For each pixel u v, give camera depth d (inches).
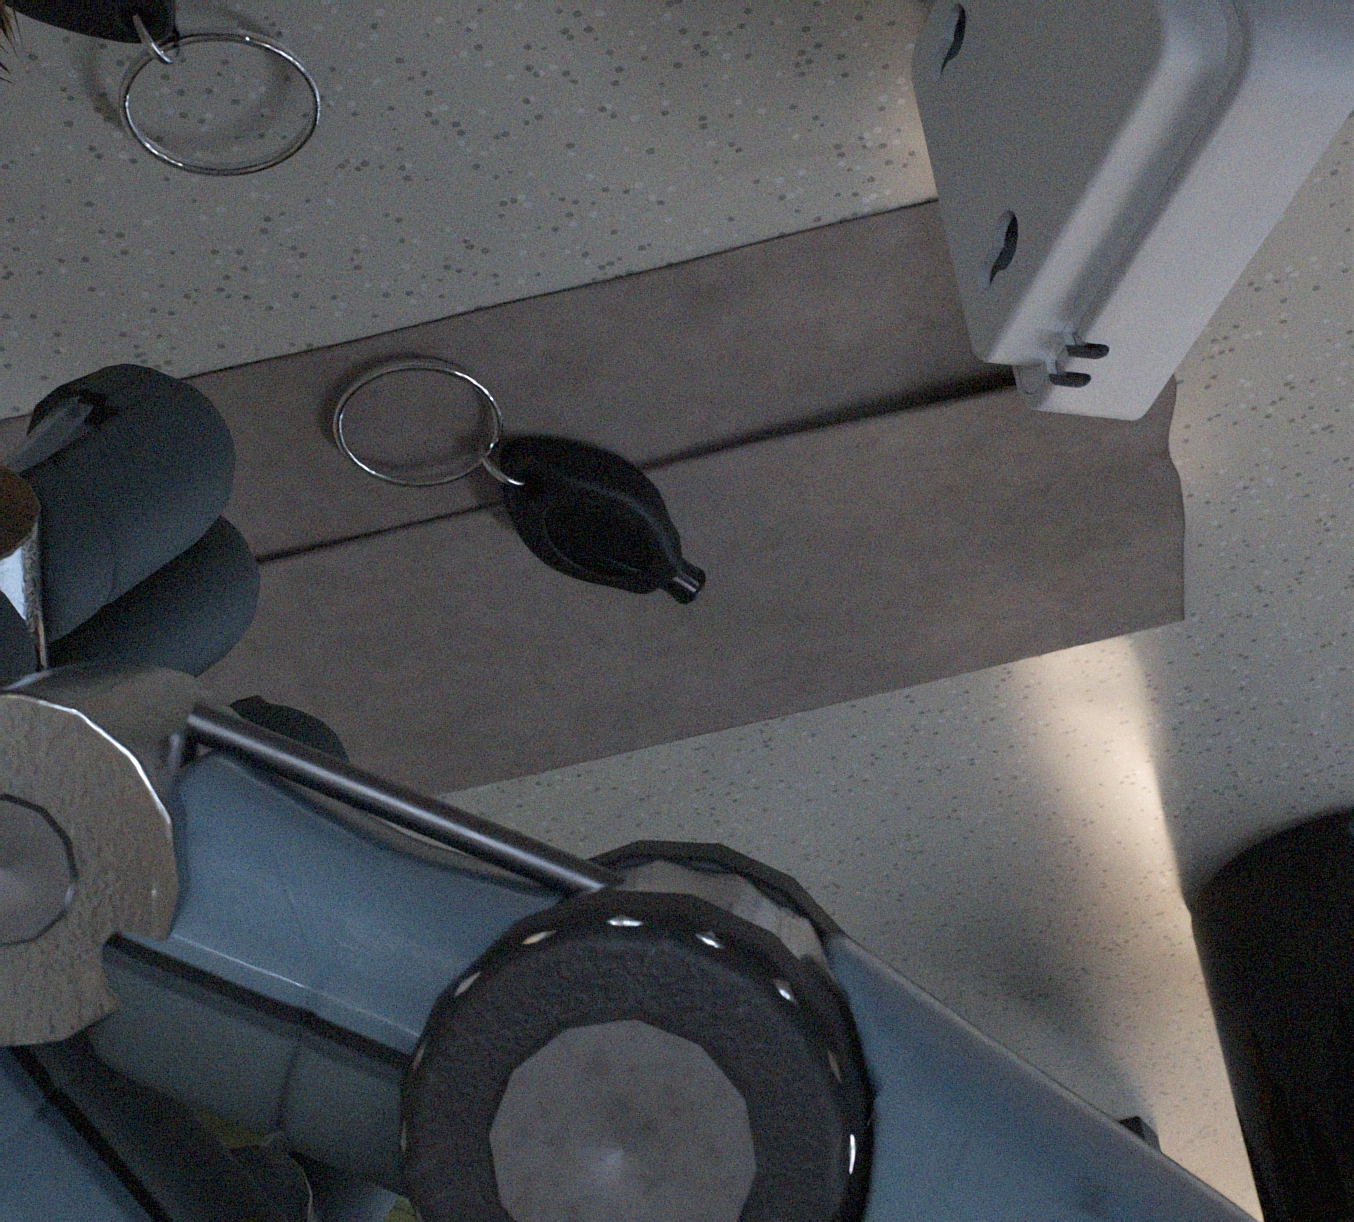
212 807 5.12
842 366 17.20
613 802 21.89
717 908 5.02
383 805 5.30
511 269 16.19
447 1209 4.89
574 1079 4.83
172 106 14.75
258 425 17.11
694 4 14.51
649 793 21.82
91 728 5.02
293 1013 5.01
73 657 8.24
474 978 4.88
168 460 7.80
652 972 4.81
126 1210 5.35
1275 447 18.61
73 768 5.03
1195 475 18.79
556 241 16.02
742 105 15.21
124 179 15.19
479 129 15.15
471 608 18.91
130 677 5.50
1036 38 13.00
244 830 5.12
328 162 15.25
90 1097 5.55
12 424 16.90
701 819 22.29
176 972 5.01
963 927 24.55
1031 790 22.46
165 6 13.63
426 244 15.92
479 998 4.86
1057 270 12.78
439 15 14.39
